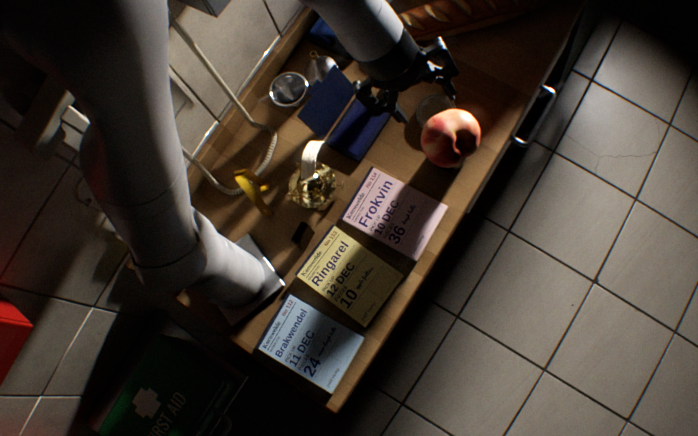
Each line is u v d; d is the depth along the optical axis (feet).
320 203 3.174
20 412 2.968
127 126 1.223
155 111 1.285
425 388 5.299
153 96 1.231
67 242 2.682
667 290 5.083
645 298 5.109
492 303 5.378
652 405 4.856
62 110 1.837
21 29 0.920
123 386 3.717
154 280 2.142
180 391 3.352
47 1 0.879
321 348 3.018
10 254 2.356
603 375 5.018
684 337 4.949
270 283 3.161
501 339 5.282
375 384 5.390
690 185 5.271
